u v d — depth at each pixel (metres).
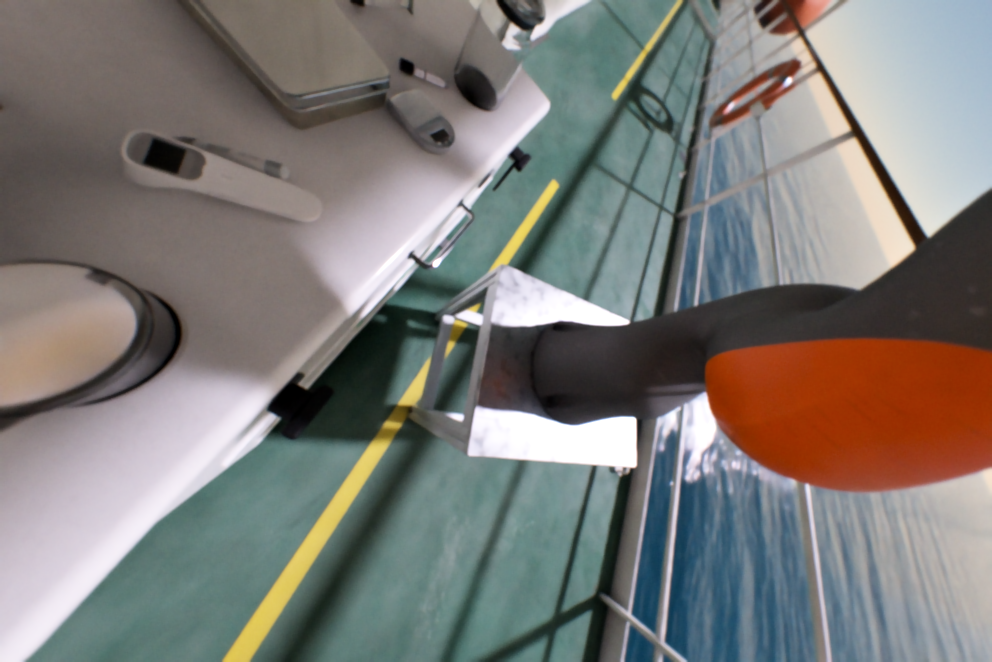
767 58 3.153
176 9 0.280
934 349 0.170
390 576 0.734
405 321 0.917
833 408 0.203
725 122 2.673
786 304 0.276
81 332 0.167
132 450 0.201
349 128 0.352
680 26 4.500
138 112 0.246
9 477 0.172
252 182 0.254
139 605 0.517
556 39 1.998
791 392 0.225
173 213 0.243
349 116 0.356
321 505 0.692
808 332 0.228
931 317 0.172
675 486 1.124
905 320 0.181
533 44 1.797
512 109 0.548
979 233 0.165
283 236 0.284
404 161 0.385
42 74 0.219
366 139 0.361
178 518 0.566
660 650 0.874
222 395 0.233
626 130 2.290
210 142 0.269
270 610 0.604
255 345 0.252
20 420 0.170
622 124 2.275
